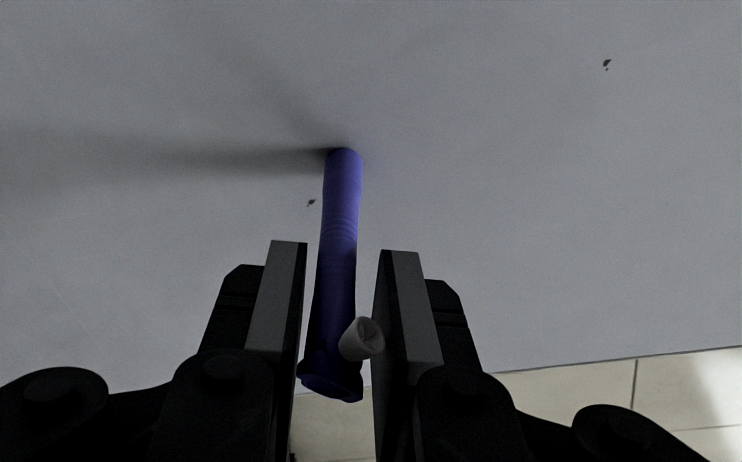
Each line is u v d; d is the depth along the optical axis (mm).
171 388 73
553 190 143
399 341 88
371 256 159
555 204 146
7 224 155
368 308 173
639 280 162
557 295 167
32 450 63
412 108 130
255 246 158
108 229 156
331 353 95
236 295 103
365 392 1542
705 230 150
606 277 162
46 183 146
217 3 116
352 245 116
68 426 66
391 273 106
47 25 120
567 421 1605
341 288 107
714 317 171
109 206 150
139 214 152
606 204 146
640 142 134
